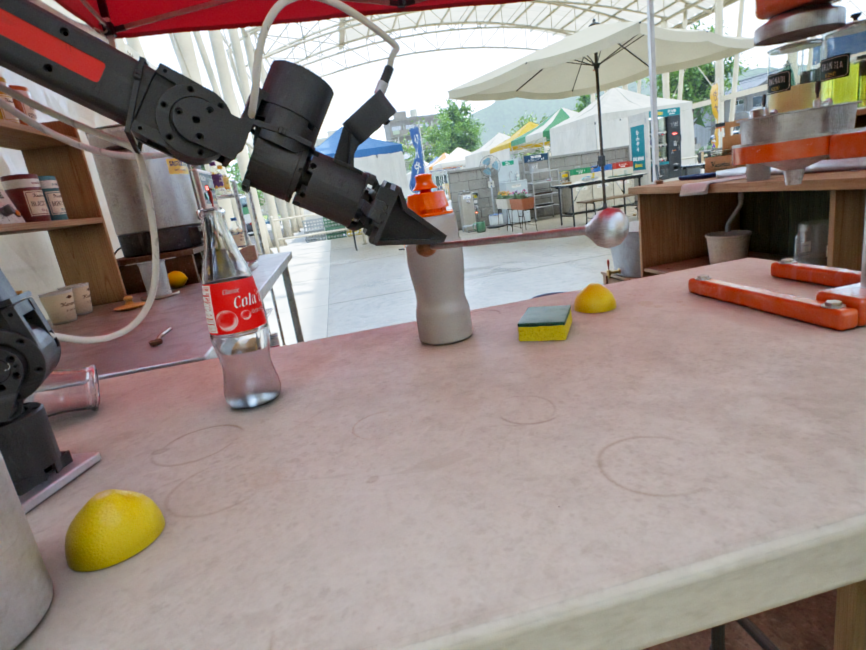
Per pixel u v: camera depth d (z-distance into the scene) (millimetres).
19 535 276
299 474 399
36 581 282
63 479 434
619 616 251
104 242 1501
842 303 532
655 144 3260
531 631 243
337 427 471
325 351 716
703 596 259
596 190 10668
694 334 573
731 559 261
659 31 5435
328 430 468
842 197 1490
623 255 2820
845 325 515
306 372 639
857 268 1556
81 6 2362
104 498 334
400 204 506
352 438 445
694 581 256
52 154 1428
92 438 530
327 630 250
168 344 897
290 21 2751
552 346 602
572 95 9291
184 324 1053
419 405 493
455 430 432
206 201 2085
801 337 520
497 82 6765
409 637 240
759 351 501
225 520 353
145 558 325
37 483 425
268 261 2093
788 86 1983
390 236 520
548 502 321
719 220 2542
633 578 255
